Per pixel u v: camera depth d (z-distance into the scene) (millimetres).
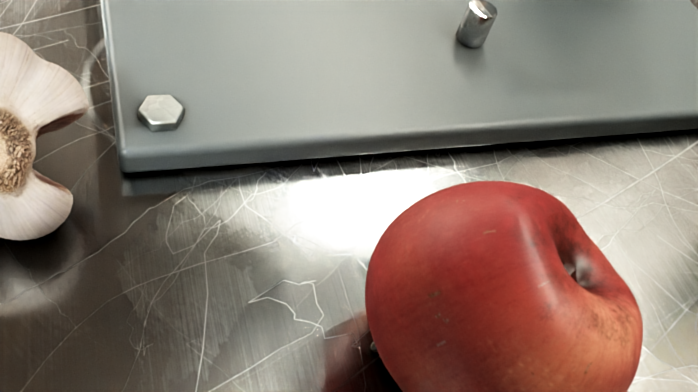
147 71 235
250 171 230
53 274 194
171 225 211
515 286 143
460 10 290
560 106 261
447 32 279
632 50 293
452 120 246
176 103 222
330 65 254
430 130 241
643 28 306
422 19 282
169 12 257
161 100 222
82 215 208
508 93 261
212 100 232
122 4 255
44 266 195
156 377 181
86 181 217
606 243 237
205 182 224
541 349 141
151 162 217
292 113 234
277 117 232
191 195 220
